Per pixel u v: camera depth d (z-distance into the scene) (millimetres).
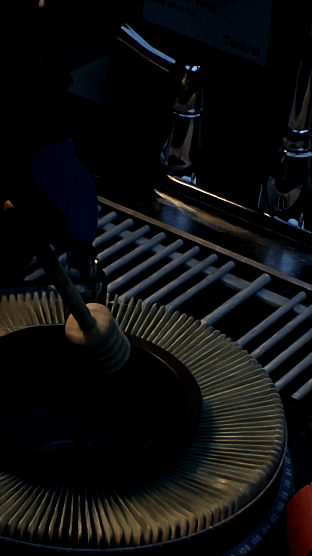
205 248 1175
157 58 1221
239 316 1166
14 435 880
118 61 1350
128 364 880
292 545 777
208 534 764
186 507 769
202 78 1202
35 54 491
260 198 1198
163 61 1219
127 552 745
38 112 480
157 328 910
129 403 894
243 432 828
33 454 780
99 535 741
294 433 924
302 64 1138
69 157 546
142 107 1354
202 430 836
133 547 745
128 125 1338
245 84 1268
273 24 1225
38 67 486
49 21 503
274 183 1182
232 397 860
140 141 1313
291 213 1188
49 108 481
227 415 847
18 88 473
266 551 807
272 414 843
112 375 887
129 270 1213
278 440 821
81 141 1302
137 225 1206
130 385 884
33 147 492
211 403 858
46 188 520
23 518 744
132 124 1339
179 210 1213
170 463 810
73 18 3985
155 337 902
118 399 896
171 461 813
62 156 540
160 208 1213
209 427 838
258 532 800
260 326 1082
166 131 1227
